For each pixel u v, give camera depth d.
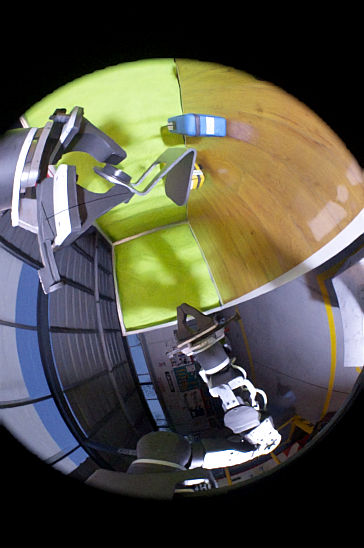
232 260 0.476
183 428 2.501
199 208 0.626
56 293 2.018
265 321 1.360
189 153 0.086
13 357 0.570
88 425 1.011
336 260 0.318
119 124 0.233
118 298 0.827
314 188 0.072
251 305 1.682
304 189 0.093
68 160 0.292
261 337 1.486
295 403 0.488
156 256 0.927
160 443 0.097
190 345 0.223
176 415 2.787
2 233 0.692
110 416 1.588
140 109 0.183
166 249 0.943
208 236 0.652
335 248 0.075
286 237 0.186
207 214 0.558
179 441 0.104
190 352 0.236
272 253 0.247
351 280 0.110
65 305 2.200
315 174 0.054
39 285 1.460
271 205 0.192
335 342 0.288
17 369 0.534
